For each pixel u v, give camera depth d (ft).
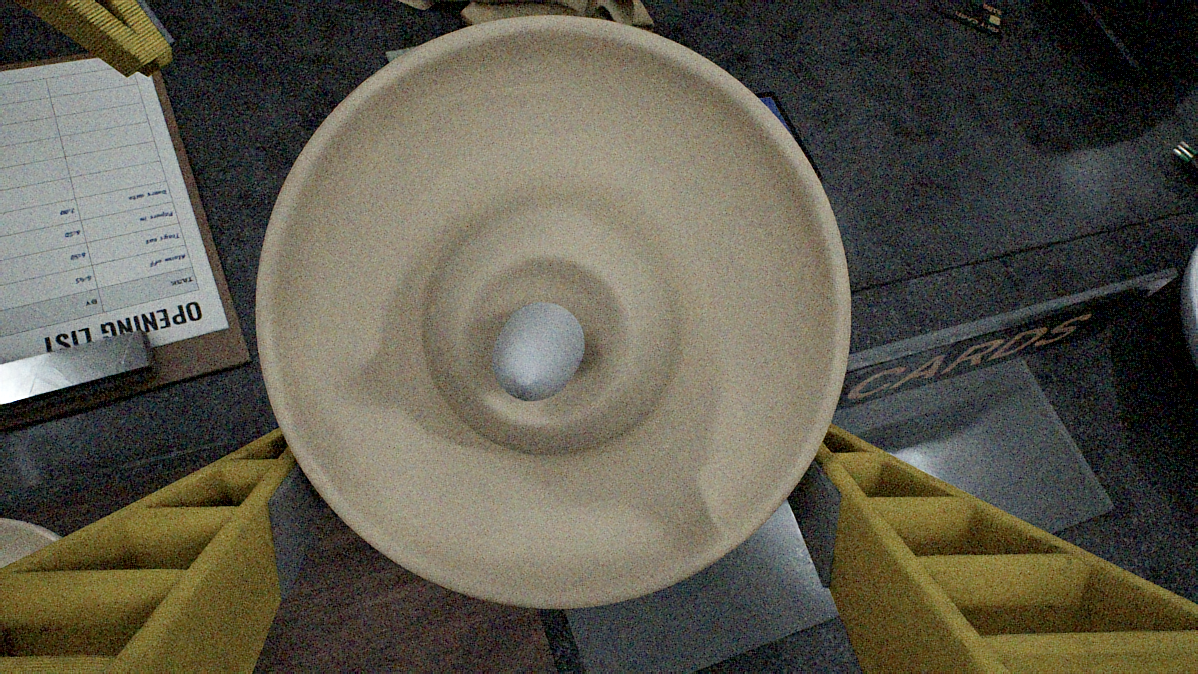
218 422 1.961
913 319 1.778
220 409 1.976
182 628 0.272
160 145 2.257
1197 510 1.694
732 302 0.386
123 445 1.896
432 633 1.296
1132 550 1.621
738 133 0.364
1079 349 1.830
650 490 0.396
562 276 0.318
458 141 0.376
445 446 0.395
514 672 1.293
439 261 0.351
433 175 0.379
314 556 1.314
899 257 2.606
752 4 3.026
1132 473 1.705
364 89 0.352
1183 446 1.762
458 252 0.325
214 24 2.504
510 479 0.397
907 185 2.757
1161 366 1.853
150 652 0.251
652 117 0.372
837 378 0.368
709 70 0.352
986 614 0.308
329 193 0.369
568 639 1.342
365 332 0.387
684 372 0.385
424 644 1.286
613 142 0.377
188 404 1.967
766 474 0.381
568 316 0.291
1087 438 1.724
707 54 2.860
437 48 0.350
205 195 2.232
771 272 0.381
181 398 1.970
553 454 0.338
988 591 0.305
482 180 0.378
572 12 2.715
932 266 2.615
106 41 0.351
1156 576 1.605
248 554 0.330
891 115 2.898
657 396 0.343
